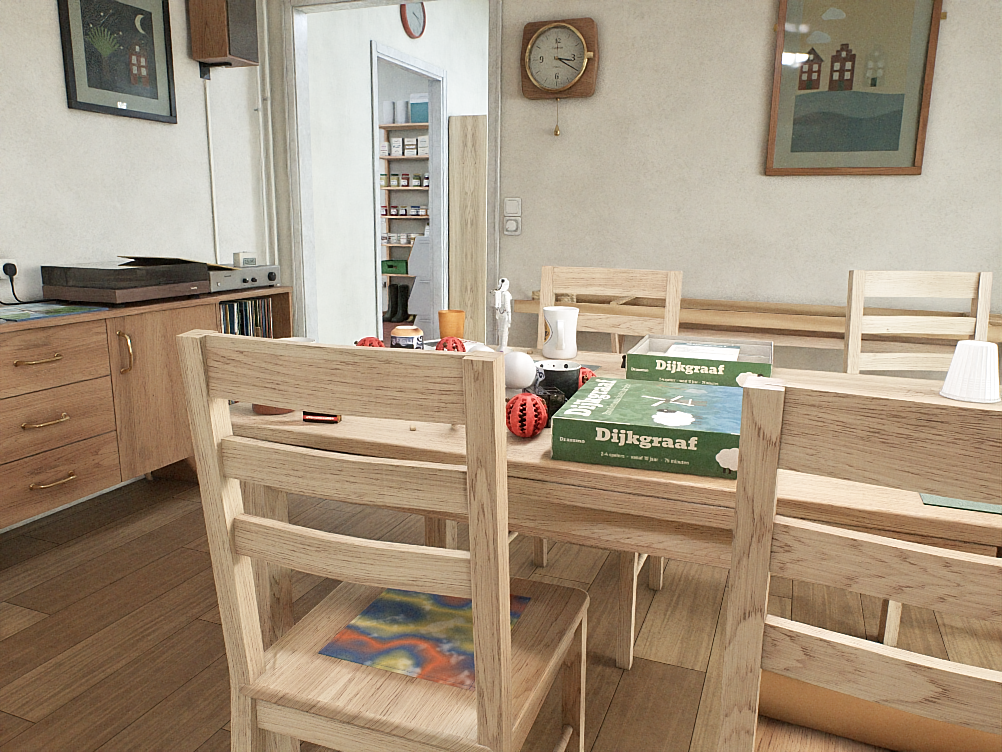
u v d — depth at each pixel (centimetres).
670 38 298.0
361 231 455.6
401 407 81.9
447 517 121.5
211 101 333.3
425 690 103.1
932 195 275.5
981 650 196.3
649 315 279.1
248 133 357.0
